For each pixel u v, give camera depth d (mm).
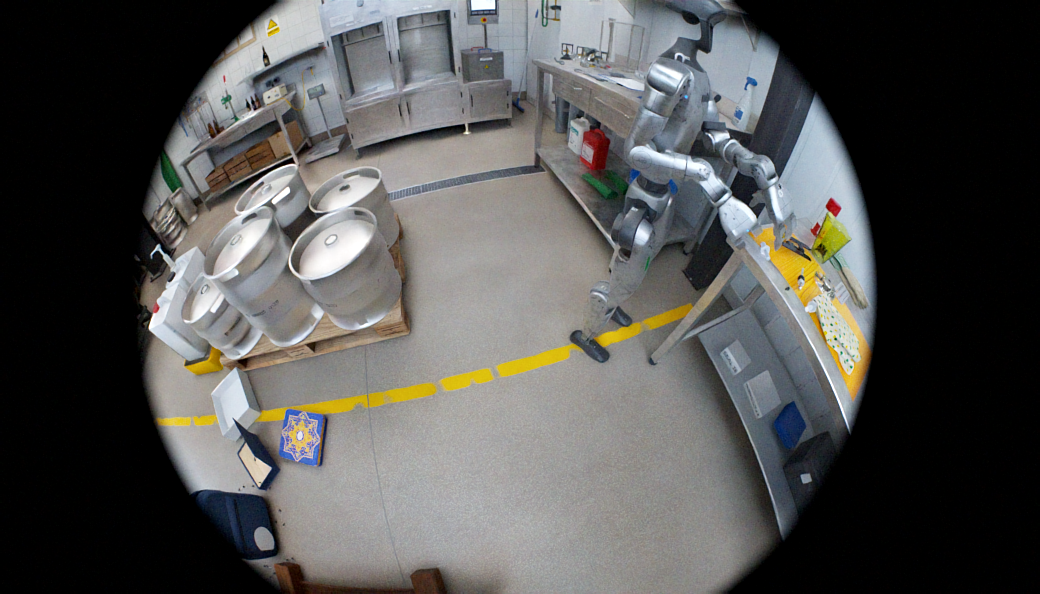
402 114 2319
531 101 3360
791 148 666
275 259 866
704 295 787
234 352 1000
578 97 1239
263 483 769
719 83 916
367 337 1267
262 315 900
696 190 1409
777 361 913
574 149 1996
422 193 2005
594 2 1399
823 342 381
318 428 973
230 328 929
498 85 2343
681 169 489
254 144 2577
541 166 2209
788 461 619
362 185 1263
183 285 948
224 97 1679
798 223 661
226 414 943
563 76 1286
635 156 520
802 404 772
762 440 721
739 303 1277
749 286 1186
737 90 834
